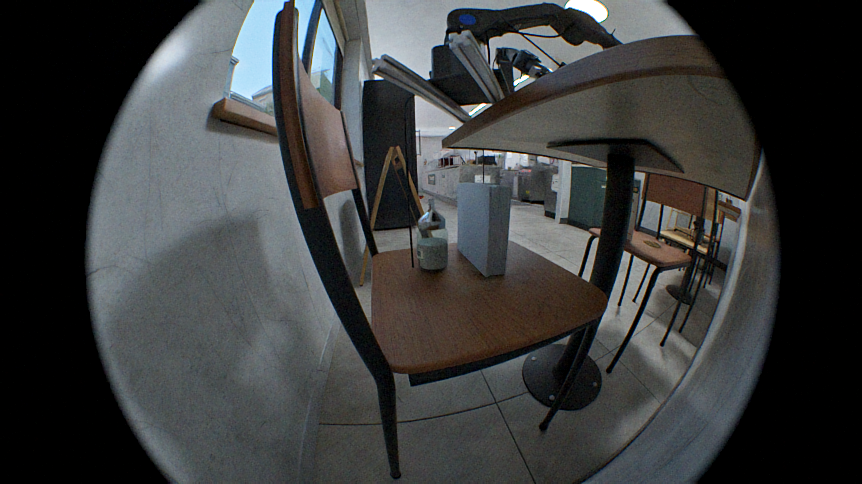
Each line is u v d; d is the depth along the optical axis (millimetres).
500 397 559
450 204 4818
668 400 254
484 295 322
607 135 244
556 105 183
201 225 198
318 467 315
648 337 626
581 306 269
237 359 244
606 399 445
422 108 5089
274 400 310
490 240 351
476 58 138
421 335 243
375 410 528
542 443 381
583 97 140
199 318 177
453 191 4520
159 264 108
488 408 526
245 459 138
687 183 397
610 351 636
